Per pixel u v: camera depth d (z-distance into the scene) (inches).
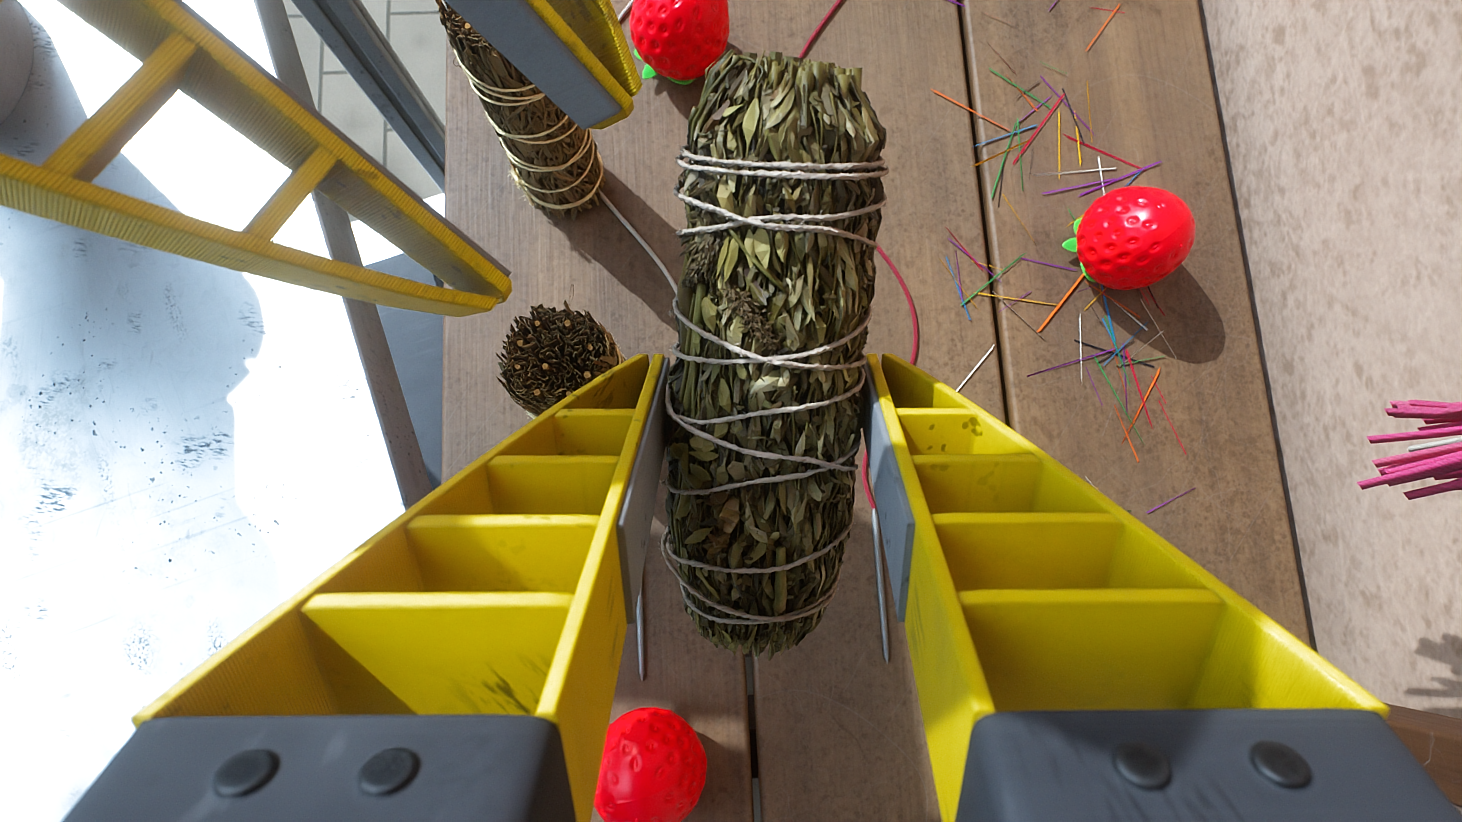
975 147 16.89
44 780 15.34
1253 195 17.79
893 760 14.29
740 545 5.27
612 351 10.49
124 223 3.20
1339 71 15.16
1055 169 16.51
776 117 4.45
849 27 16.89
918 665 3.95
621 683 14.32
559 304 15.53
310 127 3.48
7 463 16.36
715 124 4.62
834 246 4.83
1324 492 16.14
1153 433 15.58
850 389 5.27
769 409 4.97
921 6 17.05
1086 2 17.25
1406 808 2.57
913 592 4.08
